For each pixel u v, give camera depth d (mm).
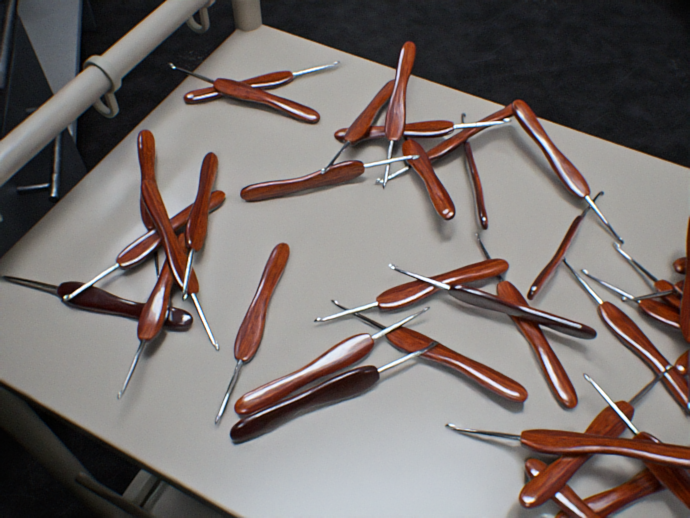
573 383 411
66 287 439
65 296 426
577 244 474
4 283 450
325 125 544
